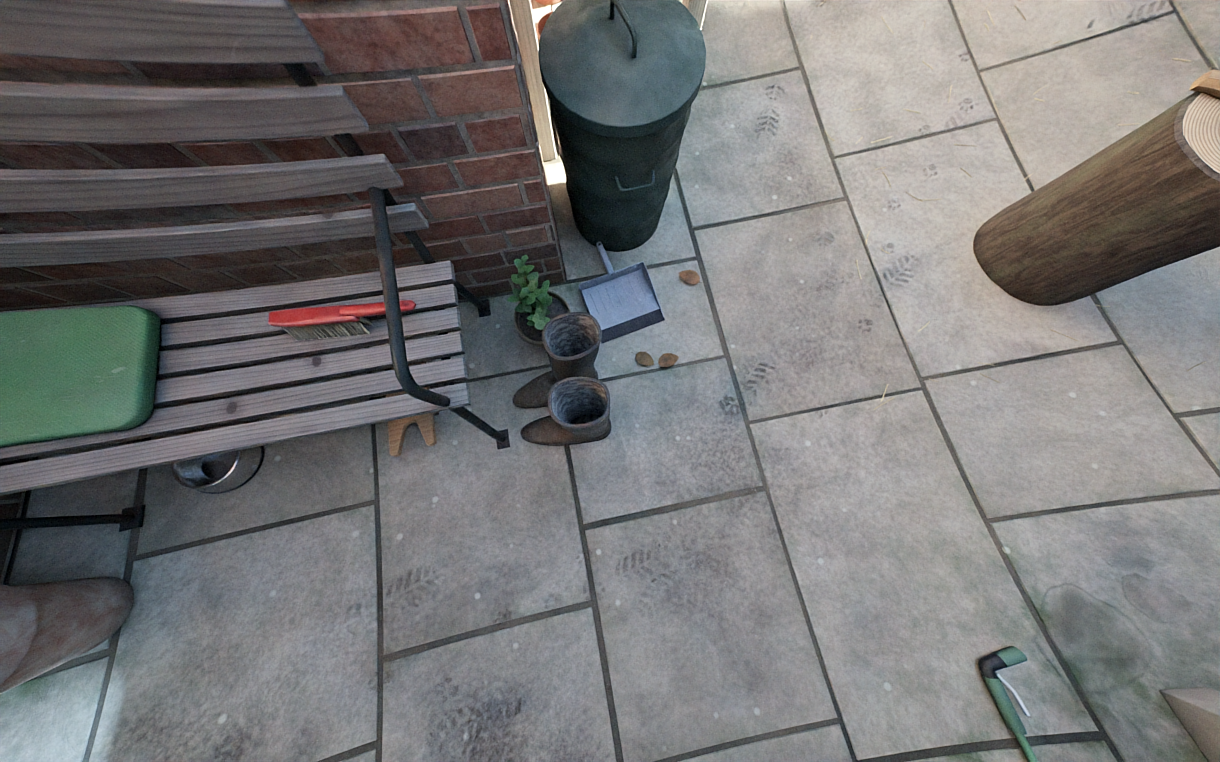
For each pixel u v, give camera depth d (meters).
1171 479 1.223
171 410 0.794
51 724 1.060
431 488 1.180
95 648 1.091
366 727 1.046
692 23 0.921
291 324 0.779
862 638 1.106
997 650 1.102
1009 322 1.332
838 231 1.410
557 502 1.175
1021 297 1.339
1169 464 1.233
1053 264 1.232
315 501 1.171
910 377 1.285
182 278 1.006
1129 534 1.186
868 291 1.356
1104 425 1.256
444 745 1.038
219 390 0.804
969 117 1.520
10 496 1.149
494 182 0.875
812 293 1.353
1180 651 1.125
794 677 1.081
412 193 0.861
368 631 1.094
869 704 1.072
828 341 1.312
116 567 1.132
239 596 1.114
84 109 0.560
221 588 1.118
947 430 1.246
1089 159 1.172
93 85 0.627
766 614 1.114
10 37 0.510
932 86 1.553
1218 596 1.157
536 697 1.061
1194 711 1.061
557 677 1.072
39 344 0.792
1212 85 1.010
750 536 1.161
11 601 0.935
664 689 1.068
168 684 1.071
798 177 1.461
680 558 1.144
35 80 0.622
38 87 0.547
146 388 0.786
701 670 1.080
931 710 1.074
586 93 0.865
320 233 0.749
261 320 0.840
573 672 1.075
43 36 0.509
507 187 0.892
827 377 1.282
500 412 1.238
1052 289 1.276
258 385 0.807
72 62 0.603
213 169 0.635
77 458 0.773
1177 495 1.218
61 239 0.701
